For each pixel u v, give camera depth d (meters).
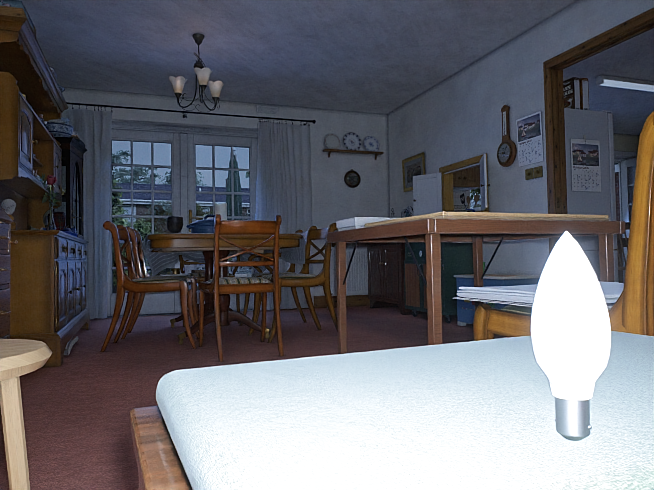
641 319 0.992
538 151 4.113
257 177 5.944
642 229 0.989
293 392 0.349
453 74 5.215
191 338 3.513
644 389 0.341
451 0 3.707
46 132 3.956
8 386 0.800
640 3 3.276
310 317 5.257
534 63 4.159
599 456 0.230
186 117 5.716
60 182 4.554
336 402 0.323
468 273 4.645
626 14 3.371
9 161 2.970
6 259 2.006
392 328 4.338
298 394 0.343
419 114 5.875
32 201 4.524
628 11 3.357
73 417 1.995
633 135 8.029
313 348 3.437
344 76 5.218
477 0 3.713
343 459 0.231
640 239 0.993
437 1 3.718
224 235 3.460
